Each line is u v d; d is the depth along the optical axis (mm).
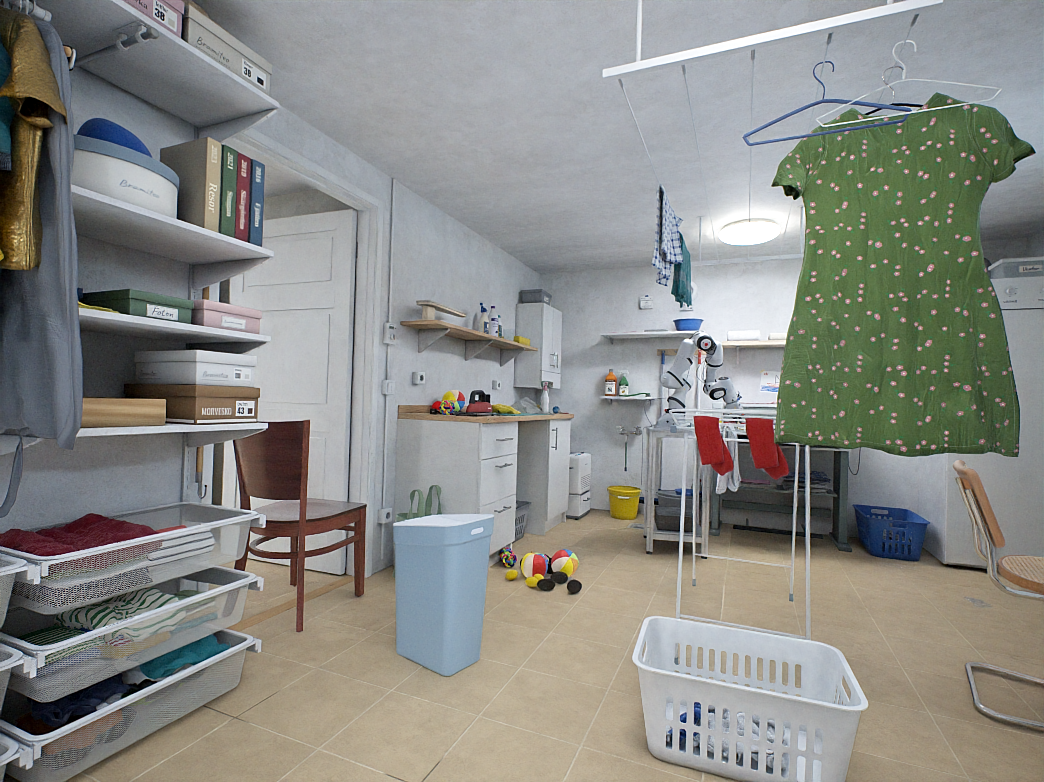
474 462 2908
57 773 1272
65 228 1120
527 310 4635
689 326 4411
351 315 2927
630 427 4816
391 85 2131
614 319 4899
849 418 1463
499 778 1381
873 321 1439
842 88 2065
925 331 1403
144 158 1413
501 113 2315
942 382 1381
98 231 1560
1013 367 3258
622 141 2532
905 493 3984
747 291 4454
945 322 1387
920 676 1978
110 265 1702
